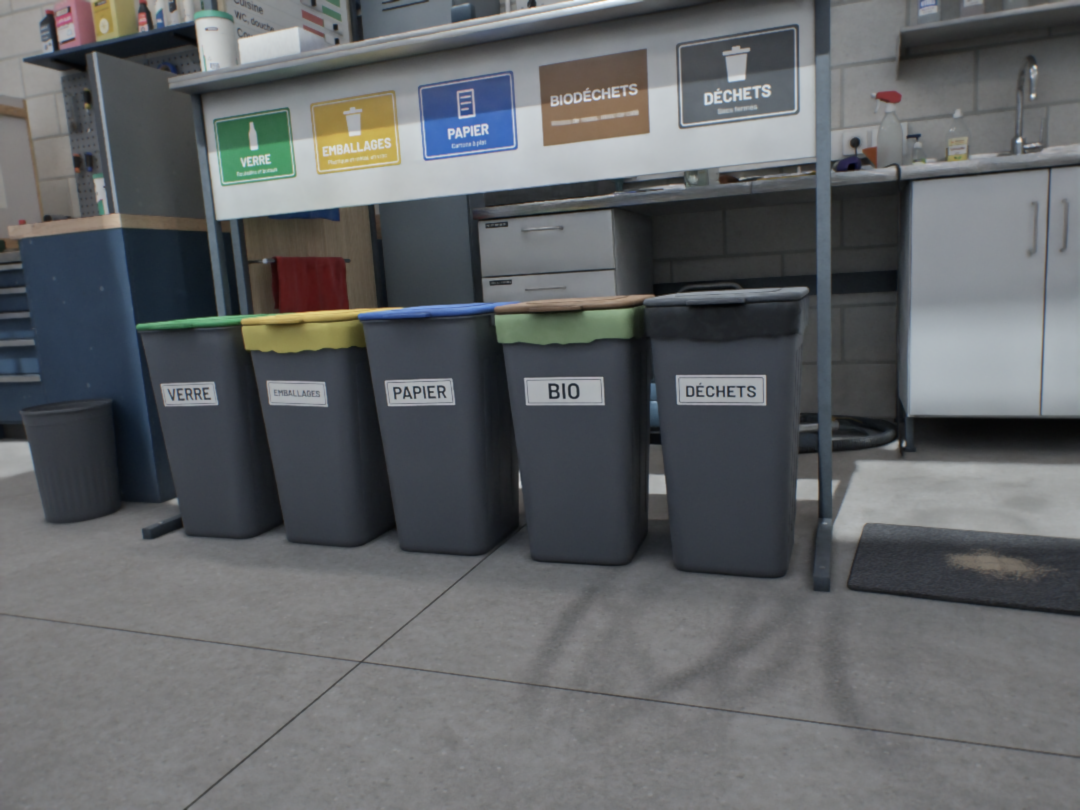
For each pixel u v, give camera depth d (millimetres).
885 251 3050
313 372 1891
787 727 1092
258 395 2089
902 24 2905
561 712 1165
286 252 2746
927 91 2913
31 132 4468
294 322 1838
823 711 1126
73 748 1150
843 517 1969
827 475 1862
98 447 2376
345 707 1216
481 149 2034
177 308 2588
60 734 1190
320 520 1983
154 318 2501
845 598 1497
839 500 2110
